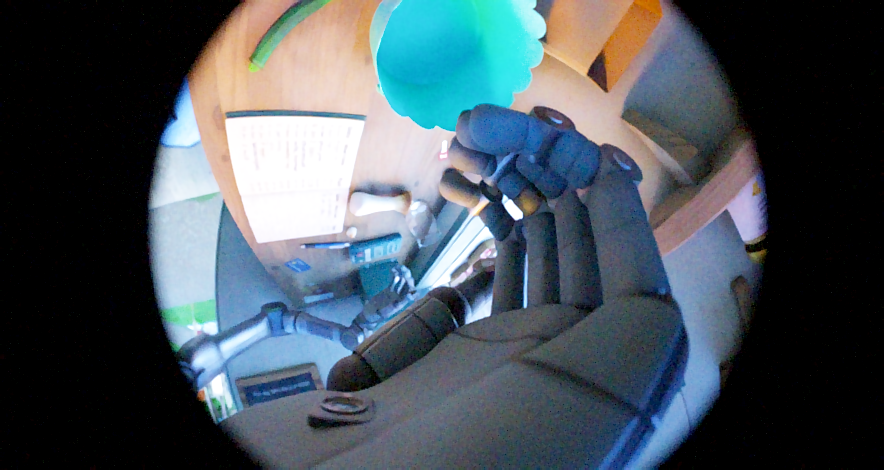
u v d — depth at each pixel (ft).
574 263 0.194
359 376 0.171
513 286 0.317
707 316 0.499
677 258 0.650
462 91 0.911
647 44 0.521
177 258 2.545
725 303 0.423
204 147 0.489
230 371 1.377
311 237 1.475
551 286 0.246
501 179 0.334
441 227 2.223
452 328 0.273
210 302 4.602
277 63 0.491
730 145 0.226
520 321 0.200
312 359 2.159
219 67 0.322
